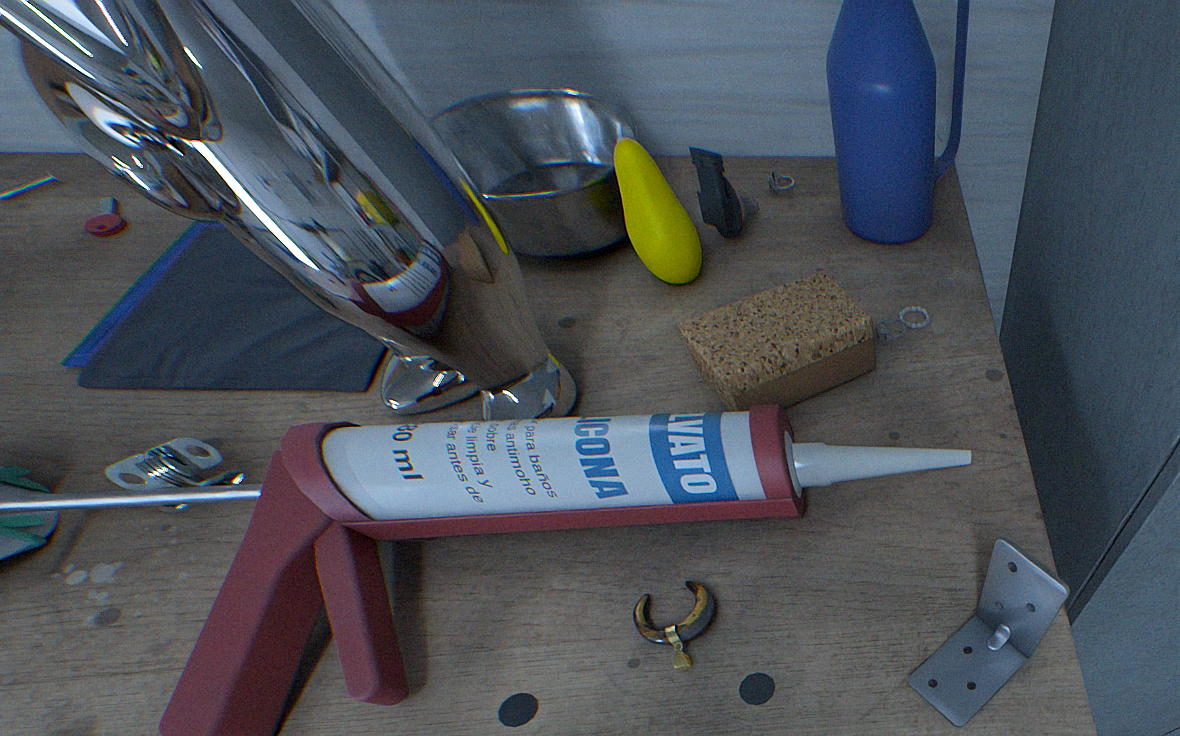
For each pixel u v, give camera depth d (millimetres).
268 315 264
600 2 288
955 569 230
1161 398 235
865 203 301
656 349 275
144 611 203
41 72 134
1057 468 379
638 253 277
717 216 298
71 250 282
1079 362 321
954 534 237
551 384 238
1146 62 221
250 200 155
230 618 176
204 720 169
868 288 304
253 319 262
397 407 240
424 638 204
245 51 136
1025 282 410
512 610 211
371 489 182
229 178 150
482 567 218
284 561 183
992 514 243
